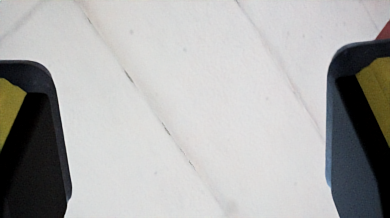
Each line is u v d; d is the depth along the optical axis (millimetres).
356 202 115
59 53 848
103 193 877
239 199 985
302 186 1038
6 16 817
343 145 119
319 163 1053
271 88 1010
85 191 866
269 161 1009
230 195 978
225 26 971
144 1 911
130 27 902
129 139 894
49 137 122
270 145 1010
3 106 118
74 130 858
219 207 959
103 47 876
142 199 903
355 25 1096
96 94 872
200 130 954
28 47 830
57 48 847
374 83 117
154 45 919
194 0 947
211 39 961
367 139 109
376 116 113
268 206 1009
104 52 876
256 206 999
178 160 928
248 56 990
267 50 1006
